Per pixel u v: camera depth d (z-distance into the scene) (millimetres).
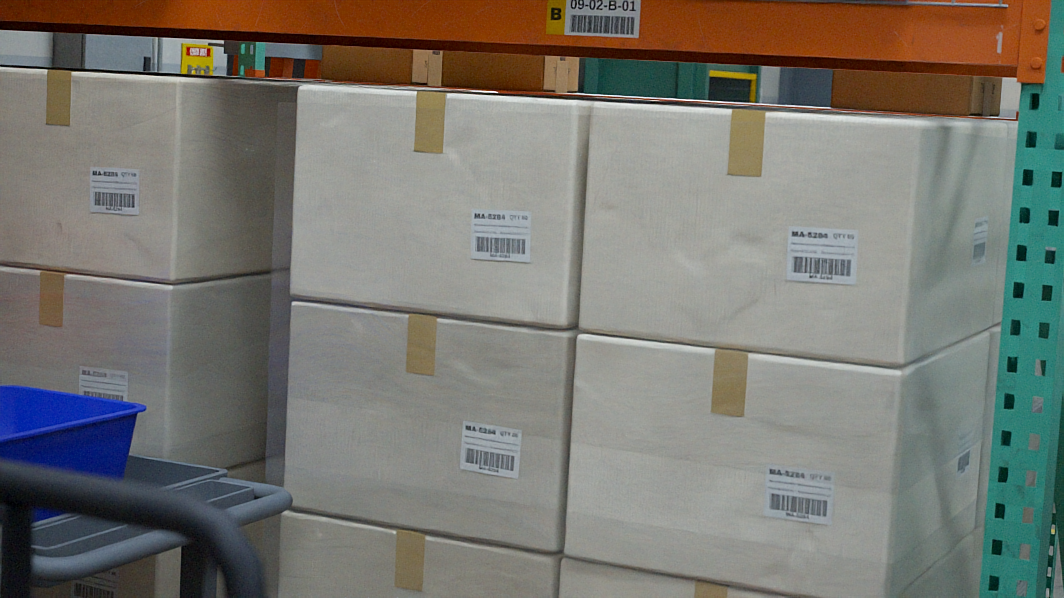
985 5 2523
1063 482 2900
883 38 2595
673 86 10146
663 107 2686
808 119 2594
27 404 3034
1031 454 2552
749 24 2677
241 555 1156
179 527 1168
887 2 2580
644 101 3430
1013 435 2560
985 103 4140
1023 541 2566
